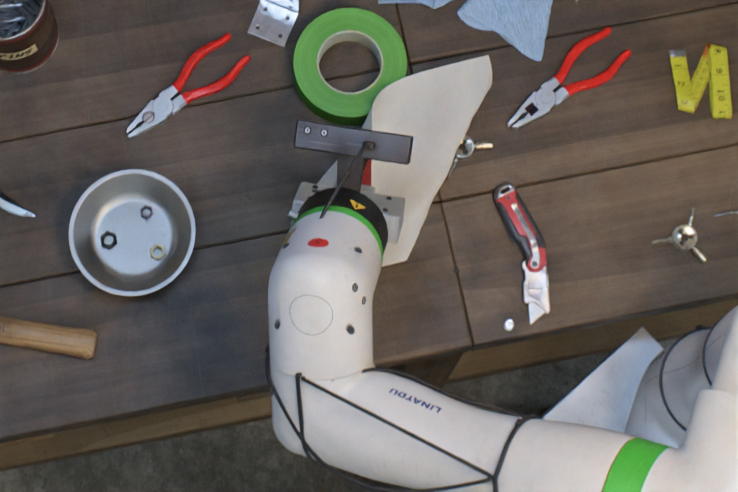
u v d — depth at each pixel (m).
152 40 2.261
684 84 2.214
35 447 2.808
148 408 2.115
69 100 2.238
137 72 2.248
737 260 2.154
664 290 2.144
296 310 1.766
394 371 1.810
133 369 2.130
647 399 2.005
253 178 2.201
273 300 1.788
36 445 2.809
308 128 1.934
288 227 2.180
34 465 2.995
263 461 2.987
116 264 2.157
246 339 2.138
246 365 2.128
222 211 2.188
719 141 2.201
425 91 2.192
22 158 2.216
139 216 2.176
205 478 2.981
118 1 2.279
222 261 2.169
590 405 2.234
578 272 2.154
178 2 2.276
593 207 2.179
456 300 2.147
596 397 2.237
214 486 2.976
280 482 2.976
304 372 1.784
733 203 2.176
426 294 2.150
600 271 2.153
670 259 2.156
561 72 2.222
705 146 2.199
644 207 2.177
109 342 2.141
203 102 2.235
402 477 1.756
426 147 2.181
